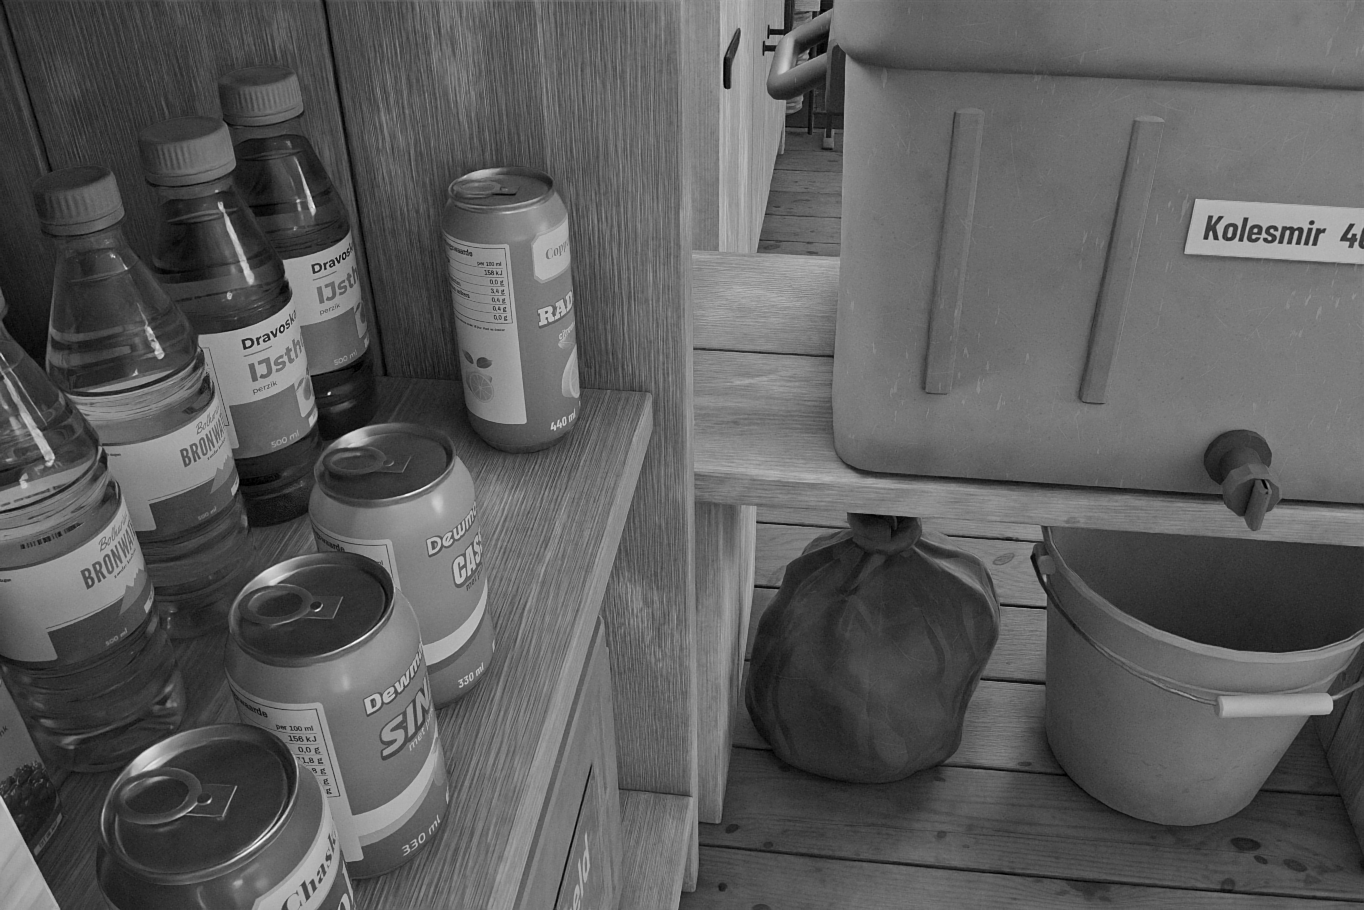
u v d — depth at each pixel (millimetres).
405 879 438
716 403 907
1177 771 998
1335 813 1062
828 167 2434
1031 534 1413
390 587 403
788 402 907
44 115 681
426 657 482
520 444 662
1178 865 1020
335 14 626
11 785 423
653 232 673
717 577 904
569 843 657
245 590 401
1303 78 625
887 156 690
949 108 667
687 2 618
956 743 1098
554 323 632
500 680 524
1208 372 741
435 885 436
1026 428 780
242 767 339
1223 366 737
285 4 626
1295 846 1033
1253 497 722
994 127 670
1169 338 731
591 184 661
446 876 439
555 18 612
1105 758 1037
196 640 547
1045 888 1004
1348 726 1072
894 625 1010
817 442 861
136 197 703
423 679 413
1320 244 680
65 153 693
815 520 1441
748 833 1058
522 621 557
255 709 382
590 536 610
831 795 1093
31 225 723
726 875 1021
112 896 313
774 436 868
